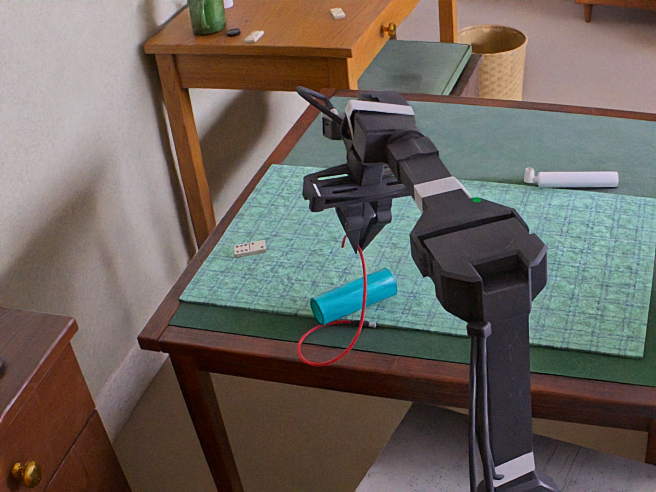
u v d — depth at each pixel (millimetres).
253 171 2646
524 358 847
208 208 2236
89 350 1910
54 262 1743
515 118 1693
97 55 1780
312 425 2069
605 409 1158
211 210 2253
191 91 2210
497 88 2971
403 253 1368
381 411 2105
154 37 1938
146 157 2048
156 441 2019
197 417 1358
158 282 2184
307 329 1245
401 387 1248
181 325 1249
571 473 1201
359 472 1967
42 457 1077
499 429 884
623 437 2051
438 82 2257
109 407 1983
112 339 2001
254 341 1225
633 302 1286
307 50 1867
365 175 1102
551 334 1234
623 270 1340
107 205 1914
